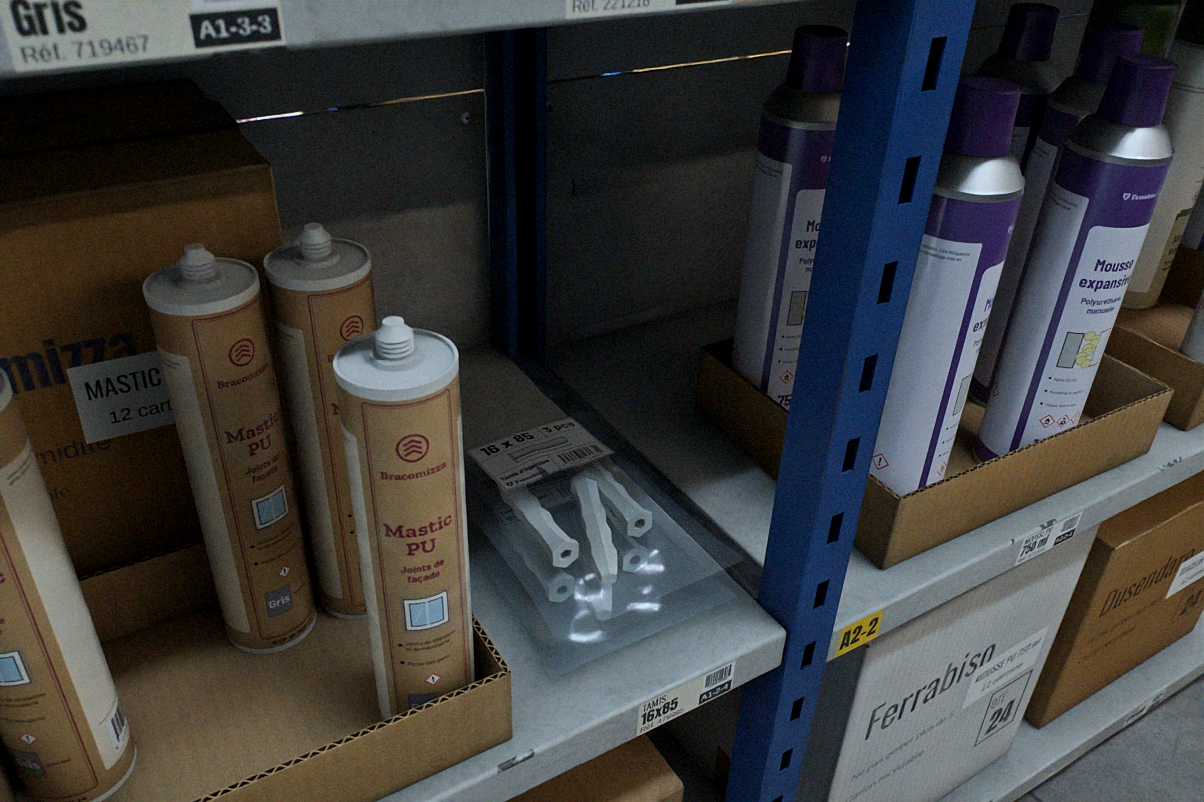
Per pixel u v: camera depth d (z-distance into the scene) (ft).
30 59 0.786
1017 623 2.721
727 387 2.465
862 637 2.054
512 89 2.331
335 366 1.259
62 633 1.347
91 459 1.687
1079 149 2.000
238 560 1.646
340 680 1.722
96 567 1.791
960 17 1.312
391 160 2.358
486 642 1.610
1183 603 3.496
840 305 1.524
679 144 2.794
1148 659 3.614
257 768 1.567
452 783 1.573
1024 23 2.337
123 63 0.825
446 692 1.540
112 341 1.606
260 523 1.618
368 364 1.270
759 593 1.938
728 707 2.883
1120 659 3.424
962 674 2.676
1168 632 3.573
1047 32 2.341
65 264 1.512
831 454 1.653
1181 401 2.610
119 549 1.799
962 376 1.965
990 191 1.743
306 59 2.141
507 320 2.657
